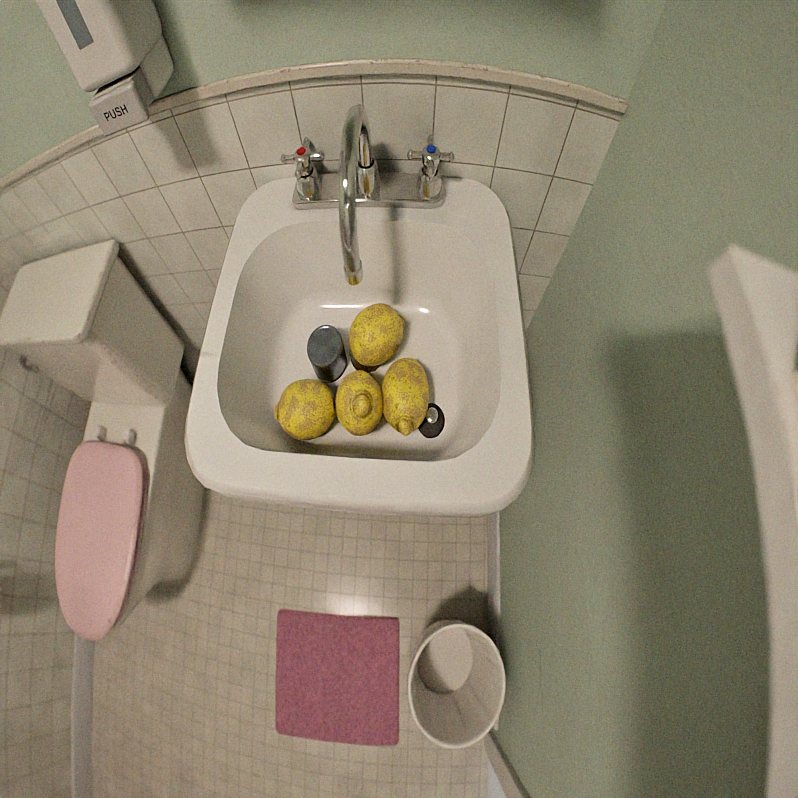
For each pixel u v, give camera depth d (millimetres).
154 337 777
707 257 263
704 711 216
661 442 344
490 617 1038
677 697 258
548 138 447
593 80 363
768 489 89
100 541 708
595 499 497
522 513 851
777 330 96
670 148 300
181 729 929
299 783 899
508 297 454
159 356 803
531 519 783
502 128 447
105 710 914
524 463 385
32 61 268
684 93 261
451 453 437
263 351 535
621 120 393
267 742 940
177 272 718
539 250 639
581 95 377
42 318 532
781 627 73
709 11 195
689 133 265
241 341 478
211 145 468
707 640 234
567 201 535
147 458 830
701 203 263
